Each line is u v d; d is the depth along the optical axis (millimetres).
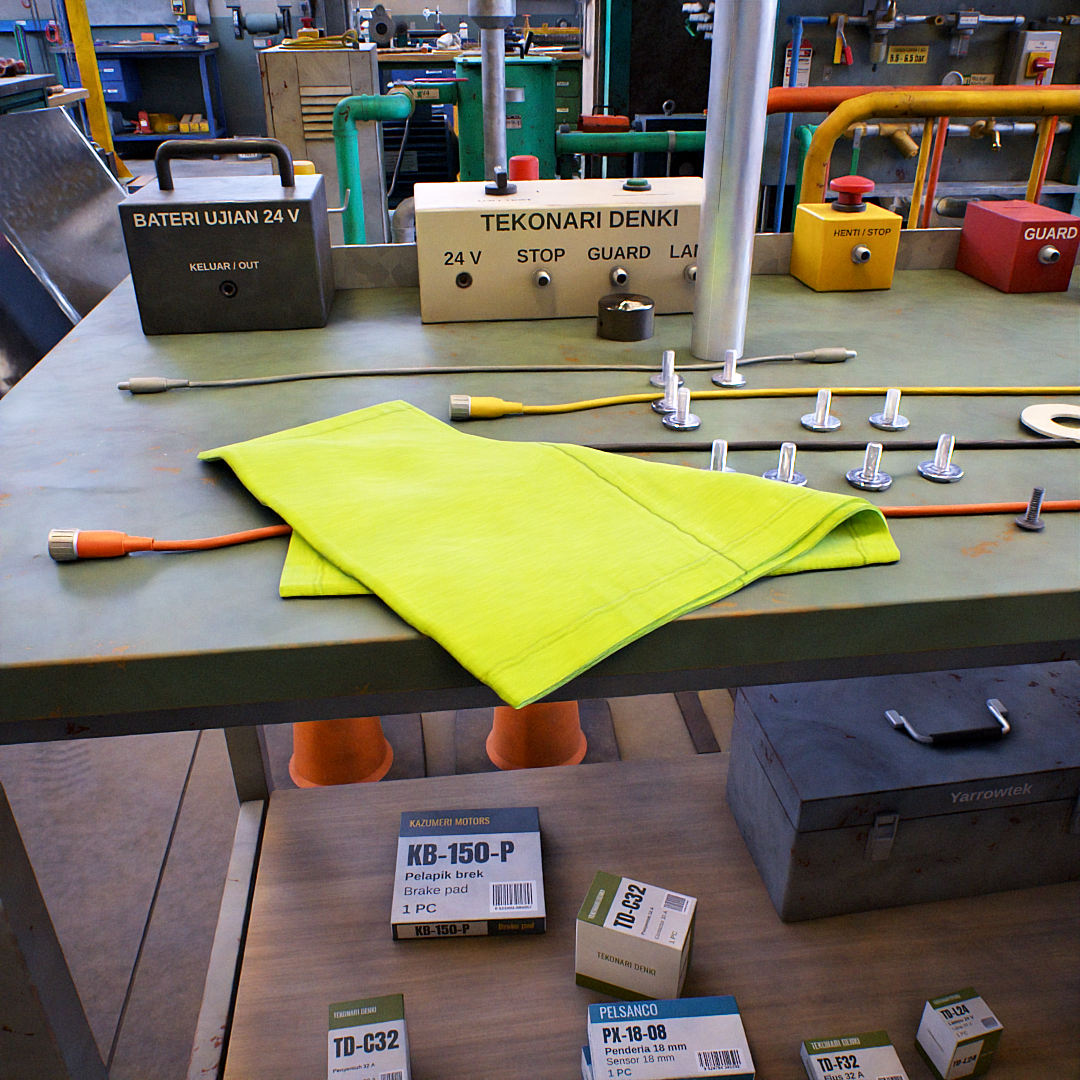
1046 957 1021
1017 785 1015
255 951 1034
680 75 4591
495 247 803
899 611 442
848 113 1252
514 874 1089
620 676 485
